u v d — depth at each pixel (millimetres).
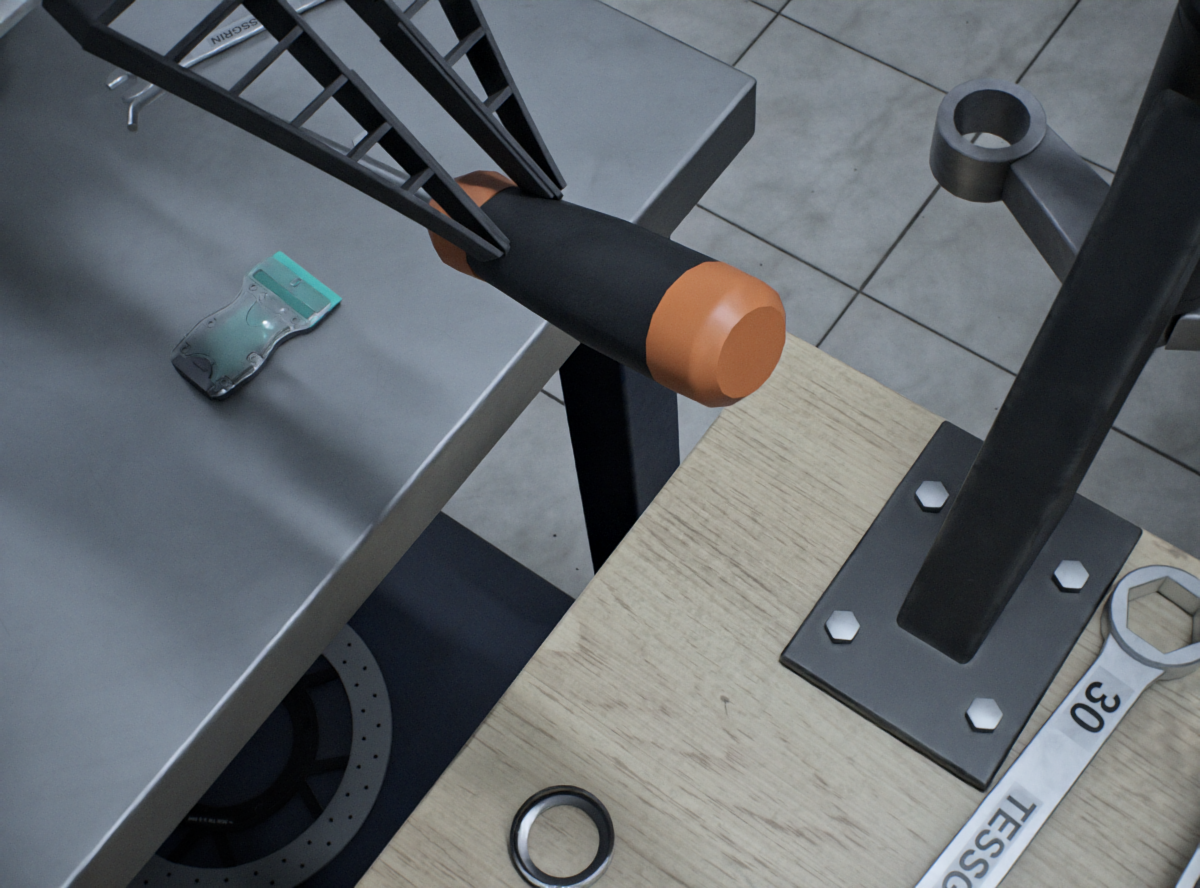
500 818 632
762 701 649
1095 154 1765
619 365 817
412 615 1326
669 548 686
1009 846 601
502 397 627
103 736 555
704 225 1752
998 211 1735
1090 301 556
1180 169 523
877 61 1855
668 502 697
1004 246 1712
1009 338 1654
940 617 640
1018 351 1645
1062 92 1812
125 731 555
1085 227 637
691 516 693
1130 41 1843
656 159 666
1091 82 1816
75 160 688
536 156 371
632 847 623
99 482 606
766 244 1734
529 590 1331
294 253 655
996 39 1858
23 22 731
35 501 604
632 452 904
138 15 728
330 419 613
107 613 579
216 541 590
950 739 628
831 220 1744
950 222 1732
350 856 1229
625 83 688
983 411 1613
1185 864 605
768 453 706
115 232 666
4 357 638
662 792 633
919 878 609
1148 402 1605
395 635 1318
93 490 605
